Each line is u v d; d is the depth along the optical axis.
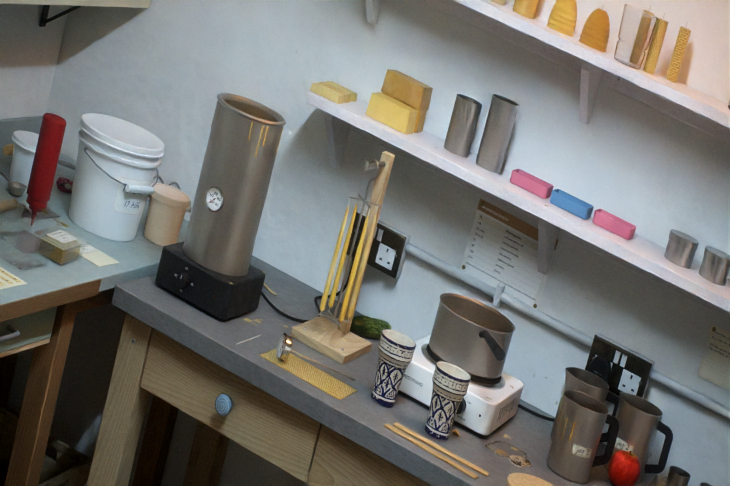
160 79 4.289
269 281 4.071
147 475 4.314
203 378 3.598
